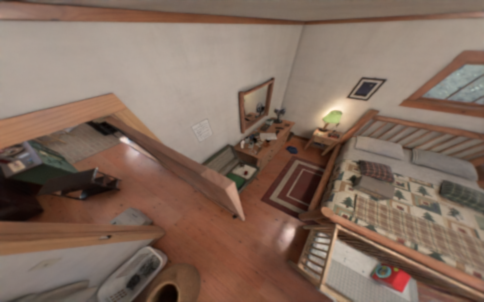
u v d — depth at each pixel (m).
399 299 1.137
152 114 0.860
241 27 1.028
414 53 1.496
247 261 1.624
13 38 0.409
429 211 1.445
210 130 1.424
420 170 1.876
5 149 2.302
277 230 1.867
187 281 1.240
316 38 1.794
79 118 0.600
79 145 3.419
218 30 0.899
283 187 2.368
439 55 1.427
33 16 0.408
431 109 1.776
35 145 2.596
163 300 1.311
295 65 2.167
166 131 1.010
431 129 1.859
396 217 1.392
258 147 2.045
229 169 2.089
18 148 2.281
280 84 2.236
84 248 1.006
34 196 2.280
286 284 1.470
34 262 0.792
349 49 1.722
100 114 0.649
